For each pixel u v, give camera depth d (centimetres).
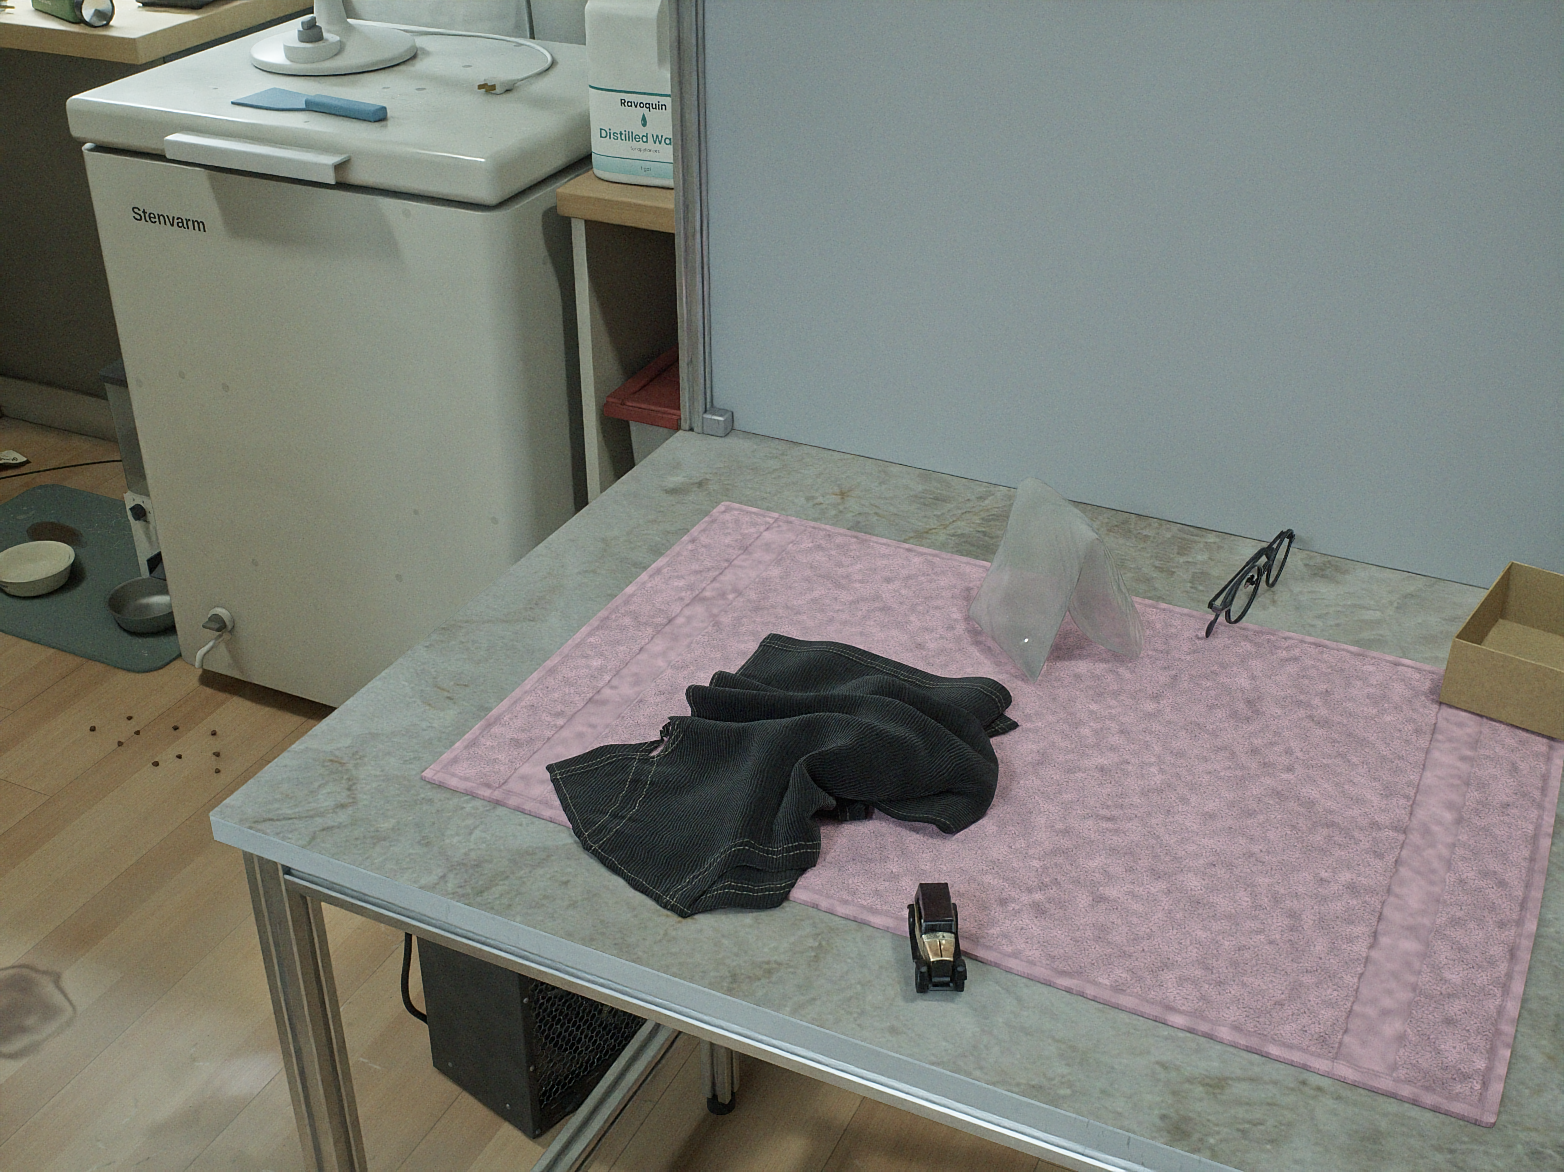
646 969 95.3
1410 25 113.5
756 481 143.5
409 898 101.5
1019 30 125.0
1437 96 114.8
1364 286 122.6
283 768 110.5
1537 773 109.0
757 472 144.8
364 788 108.7
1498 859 101.9
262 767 241.6
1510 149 114.3
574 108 209.3
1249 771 109.3
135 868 223.3
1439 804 106.4
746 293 144.9
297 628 242.1
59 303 318.9
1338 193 120.4
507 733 113.0
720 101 137.9
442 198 201.1
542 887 100.8
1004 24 125.3
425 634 231.9
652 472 144.9
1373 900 99.0
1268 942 96.1
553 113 207.6
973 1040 90.5
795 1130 186.6
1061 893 99.6
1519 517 125.1
